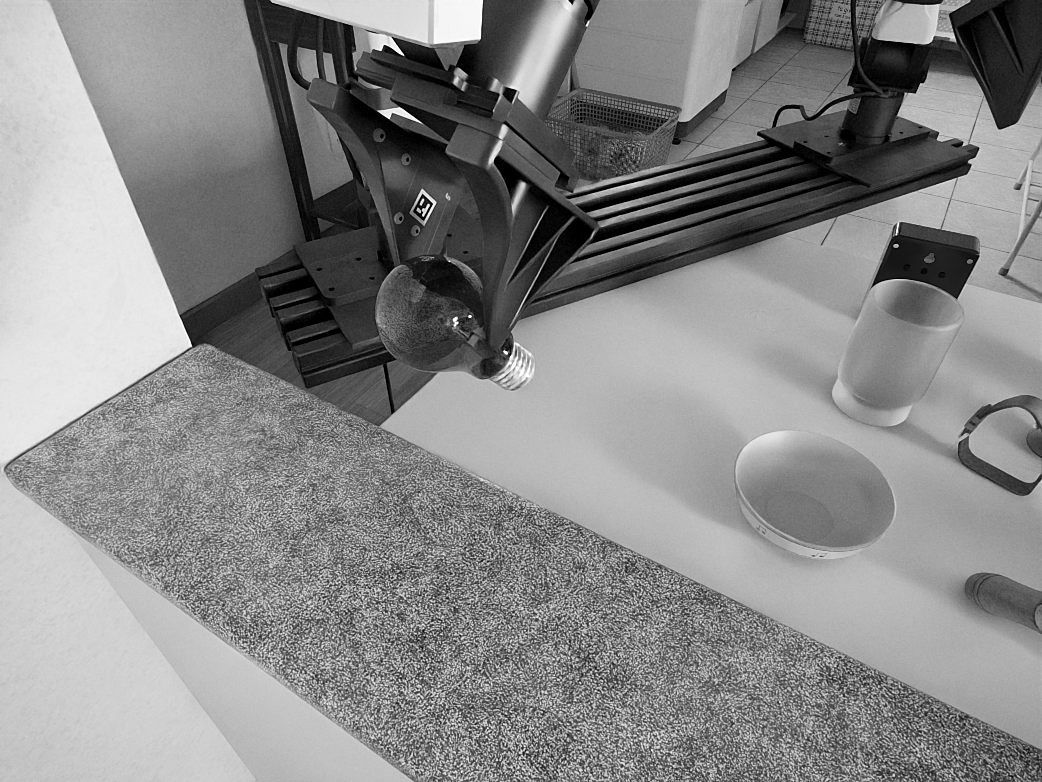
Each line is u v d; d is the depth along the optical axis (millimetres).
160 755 721
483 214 287
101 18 1402
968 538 493
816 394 609
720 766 323
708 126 3057
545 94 296
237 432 489
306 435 487
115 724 648
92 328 488
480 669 358
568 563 407
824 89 3431
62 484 452
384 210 339
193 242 1776
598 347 660
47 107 413
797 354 652
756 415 589
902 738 332
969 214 2432
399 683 352
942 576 469
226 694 588
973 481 533
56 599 543
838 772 321
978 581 432
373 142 313
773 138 932
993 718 398
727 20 2778
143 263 503
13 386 455
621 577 400
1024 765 323
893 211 2449
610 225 761
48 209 434
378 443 481
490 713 341
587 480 534
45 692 566
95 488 450
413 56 274
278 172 1929
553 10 280
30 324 450
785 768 322
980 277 2120
